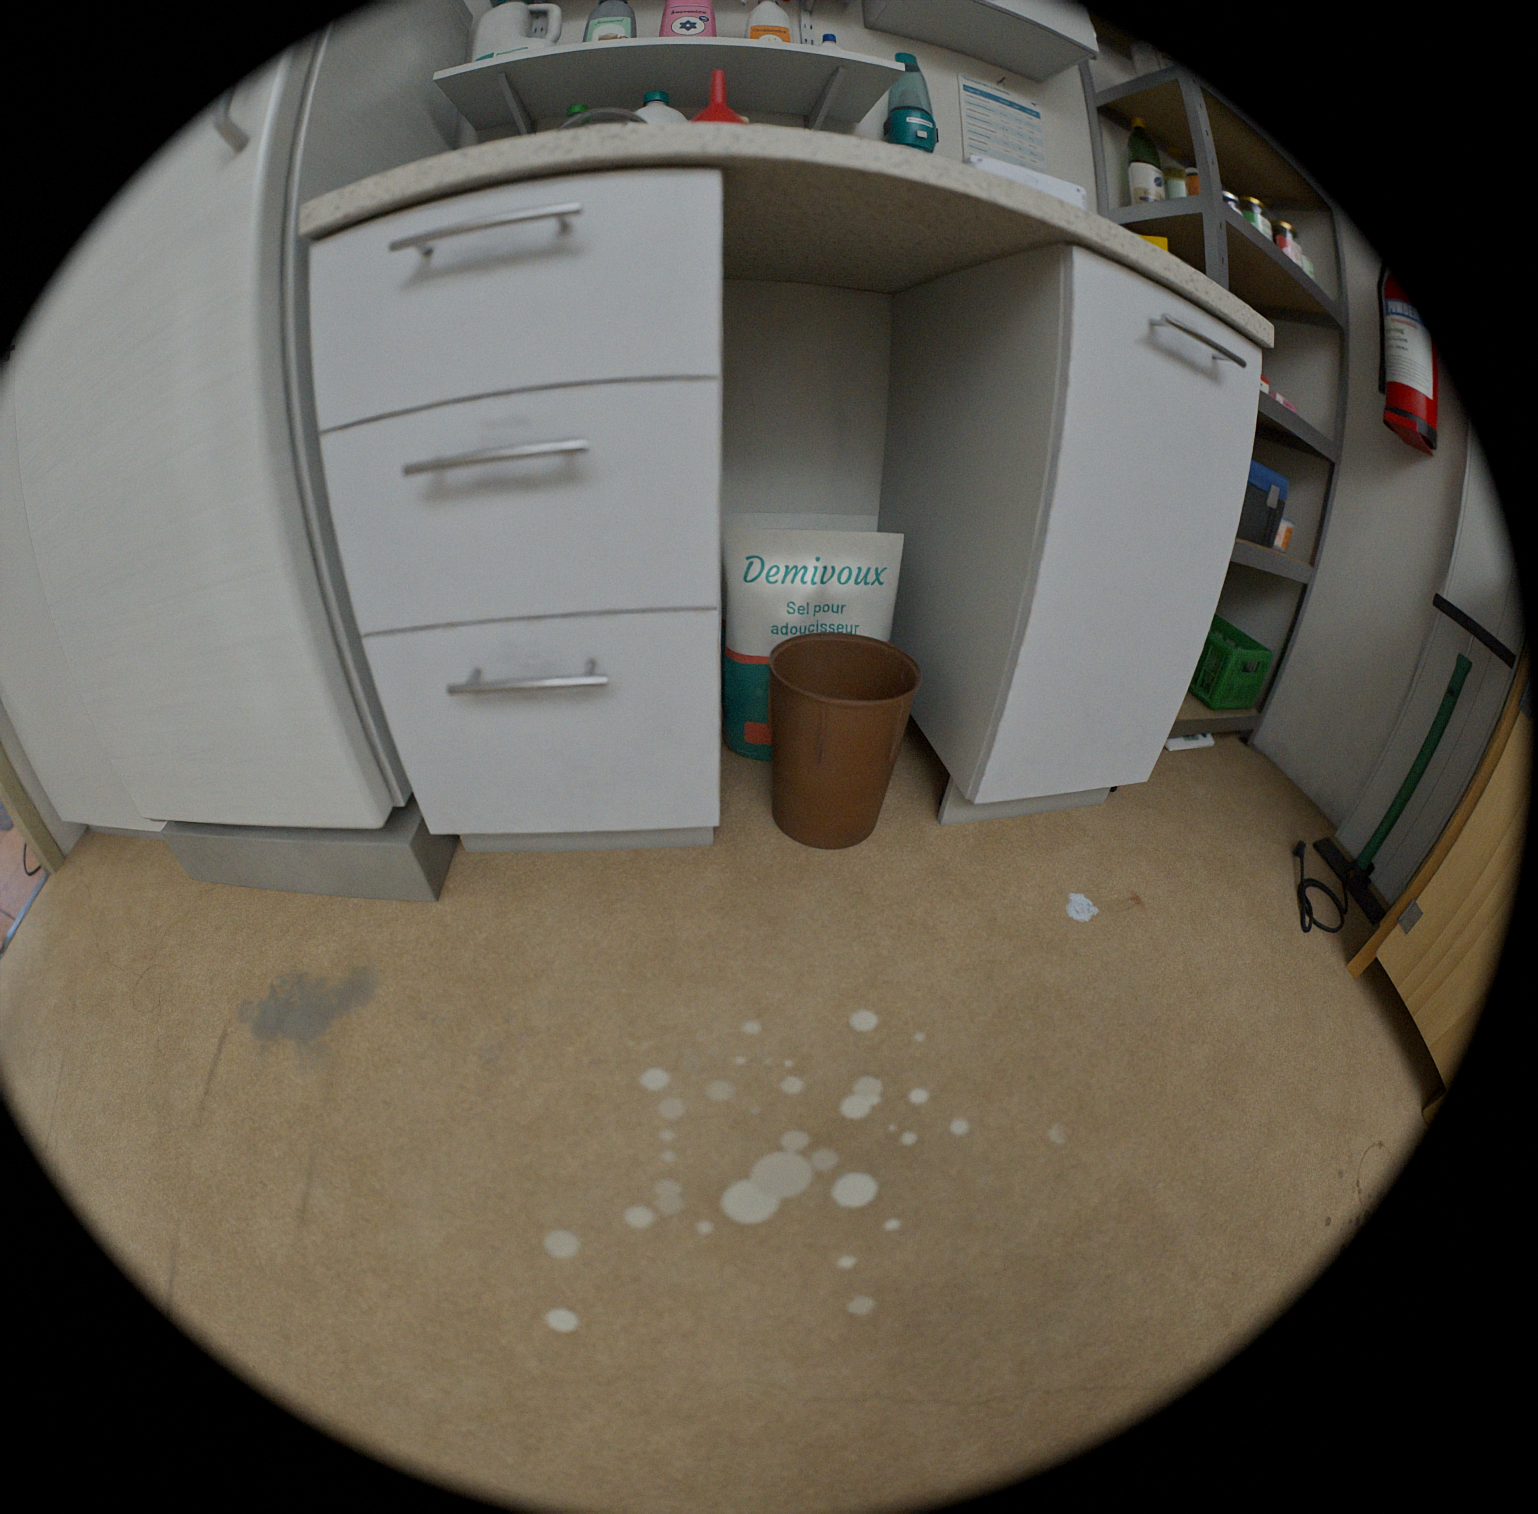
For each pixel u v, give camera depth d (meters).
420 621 0.516
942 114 0.524
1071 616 0.579
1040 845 0.802
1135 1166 0.356
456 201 0.289
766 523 0.921
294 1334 0.170
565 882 0.755
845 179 0.317
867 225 0.435
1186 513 0.503
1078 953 0.621
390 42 0.181
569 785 0.651
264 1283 0.207
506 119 0.479
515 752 0.617
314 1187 0.335
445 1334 0.239
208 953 0.553
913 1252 0.339
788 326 0.809
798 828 0.809
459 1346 0.231
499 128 0.508
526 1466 0.122
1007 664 0.632
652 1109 0.486
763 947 0.669
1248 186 0.382
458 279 0.336
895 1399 0.201
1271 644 0.954
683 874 0.774
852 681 0.850
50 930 0.451
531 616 0.529
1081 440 0.458
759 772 0.973
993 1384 0.191
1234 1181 0.284
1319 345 0.511
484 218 0.280
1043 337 0.434
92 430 0.250
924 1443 0.147
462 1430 0.143
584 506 0.474
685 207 0.325
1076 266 0.345
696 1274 0.334
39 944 0.412
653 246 0.345
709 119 0.287
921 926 0.687
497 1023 0.560
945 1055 0.526
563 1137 0.451
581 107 0.443
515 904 0.716
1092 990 0.568
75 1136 0.199
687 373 0.415
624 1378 0.233
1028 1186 0.375
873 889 0.746
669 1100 0.496
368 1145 0.399
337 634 0.513
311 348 0.339
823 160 0.287
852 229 0.455
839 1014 0.584
